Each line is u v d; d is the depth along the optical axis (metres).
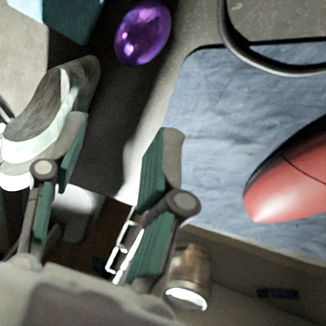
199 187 0.235
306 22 0.141
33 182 0.104
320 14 0.137
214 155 0.210
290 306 0.373
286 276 0.347
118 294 0.066
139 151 0.250
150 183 0.100
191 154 0.221
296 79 0.156
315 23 0.140
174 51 0.184
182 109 0.202
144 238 0.098
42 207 0.093
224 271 0.402
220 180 0.220
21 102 0.297
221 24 0.157
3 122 0.337
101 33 0.203
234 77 0.172
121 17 0.189
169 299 0.367
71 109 0.202
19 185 0.200
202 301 0.329
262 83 0.166
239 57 0.162
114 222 1.243
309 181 0.161
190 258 0.367
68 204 1.008
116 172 0.282
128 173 0.274
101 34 0.204
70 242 1.180
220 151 0.206
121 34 0.168
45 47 0.238
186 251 0.381
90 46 0.214
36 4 0.207
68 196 0.977
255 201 0.193
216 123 0.195
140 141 0.243
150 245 0.085
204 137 0.206
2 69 0.283
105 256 1.470
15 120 0.177
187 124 0.207
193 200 0.087
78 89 0.190
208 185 0.229
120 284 0.537
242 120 0.184
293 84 0.158
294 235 0.214
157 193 0.094
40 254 0.092
